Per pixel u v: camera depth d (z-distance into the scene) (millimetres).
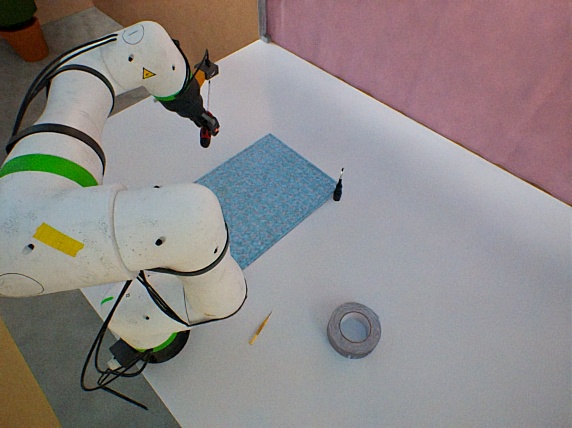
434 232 1167
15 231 398
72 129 533
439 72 1293
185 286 650
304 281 1065
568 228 1180
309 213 1202
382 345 961
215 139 1407
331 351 951
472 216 1205
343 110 1513
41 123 536
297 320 998
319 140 1408
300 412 870
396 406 879
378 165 1335
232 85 1605
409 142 1405
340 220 1192
